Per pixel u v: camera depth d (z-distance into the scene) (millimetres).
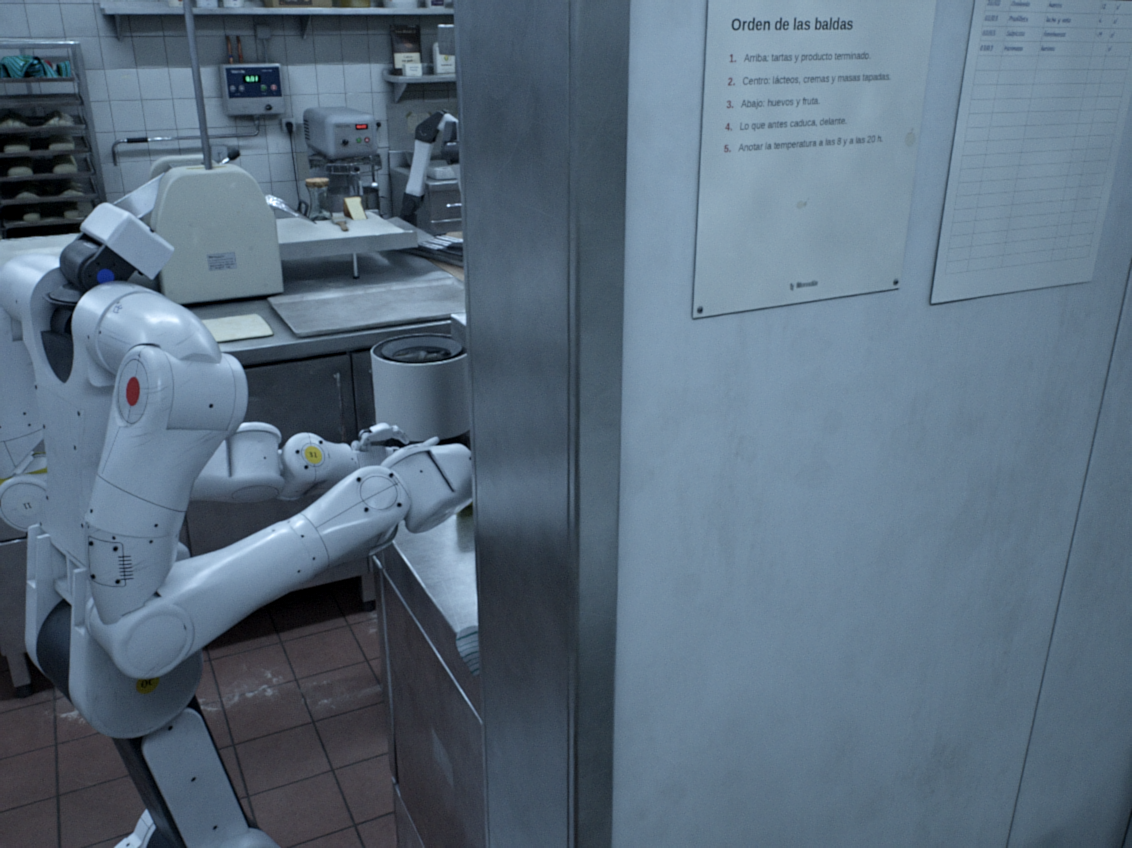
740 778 989
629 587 840
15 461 1364
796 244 793
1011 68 832
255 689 2724
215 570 1111
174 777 1366
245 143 5378
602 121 671
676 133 715
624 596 841
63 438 1190
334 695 2699
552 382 770
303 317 2849
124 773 2421
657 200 727
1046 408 1006
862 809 1100
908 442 933
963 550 1024
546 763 926
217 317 2856
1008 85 837
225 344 2619
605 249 705
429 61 5661
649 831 956
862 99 774
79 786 2380
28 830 2251
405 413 2324
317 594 3173
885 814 1123
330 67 5439
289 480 1466
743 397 826
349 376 2769
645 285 747
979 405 959
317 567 1186
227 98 5166
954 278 883
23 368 1330
